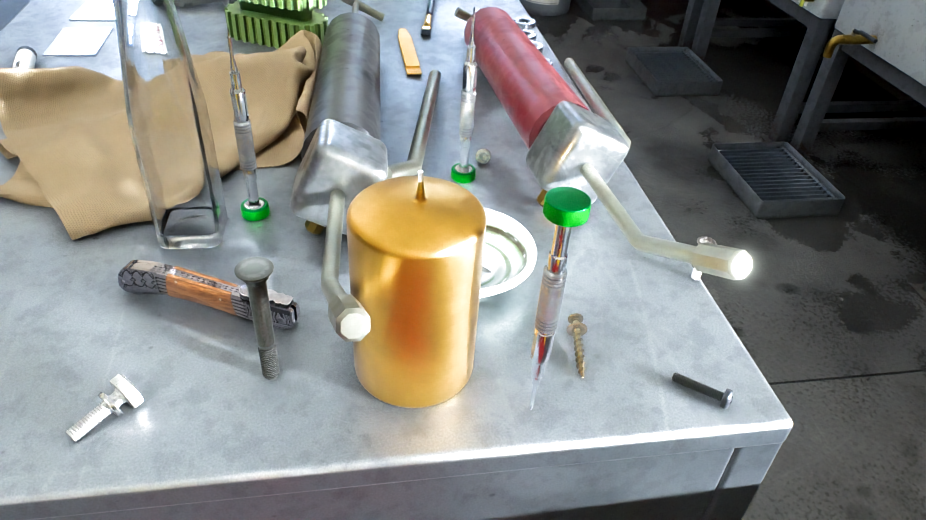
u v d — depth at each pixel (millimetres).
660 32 3392
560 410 384
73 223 473
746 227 2107
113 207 484
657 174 2324
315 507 365
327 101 515
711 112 2721
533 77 574
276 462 348
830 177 2374
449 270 324
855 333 1760
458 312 345
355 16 688
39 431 354
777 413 391
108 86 646
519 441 366
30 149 537
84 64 697
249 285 346
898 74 1961
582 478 387
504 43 648
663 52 3058
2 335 404
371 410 377
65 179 507
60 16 792
